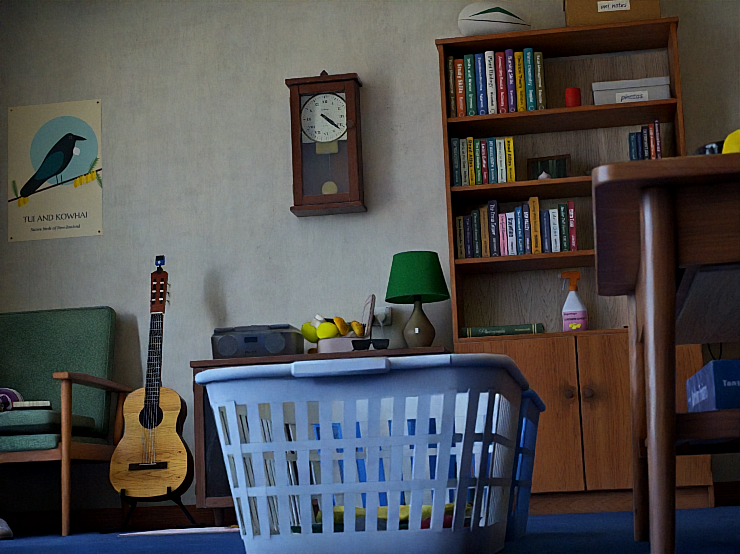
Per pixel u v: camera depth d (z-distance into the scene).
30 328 5.549
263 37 5.742
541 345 5.023
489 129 5.363
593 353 4.987
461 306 5.302
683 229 1.476
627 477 4.901
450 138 5.325
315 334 5.223
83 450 5.004
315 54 5.692
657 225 1.470
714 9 5.439
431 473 2.447
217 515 5.071
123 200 5.738
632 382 2.242
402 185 5.545
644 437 2.227
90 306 5.692
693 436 1.445
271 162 5.653
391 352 4.987
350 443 1.817
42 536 4.893
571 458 4.944
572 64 5.476
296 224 5.596
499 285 5.391
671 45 5.187
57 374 4.869
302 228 5.589
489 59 5.275
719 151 1.670
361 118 5.617
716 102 5.382
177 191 5.703
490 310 5.383
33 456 4.885
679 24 5.453
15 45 5.929
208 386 1.893
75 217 5.761
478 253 5.217
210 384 1.882
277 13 5.748
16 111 5.879
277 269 5.580
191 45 5.791
